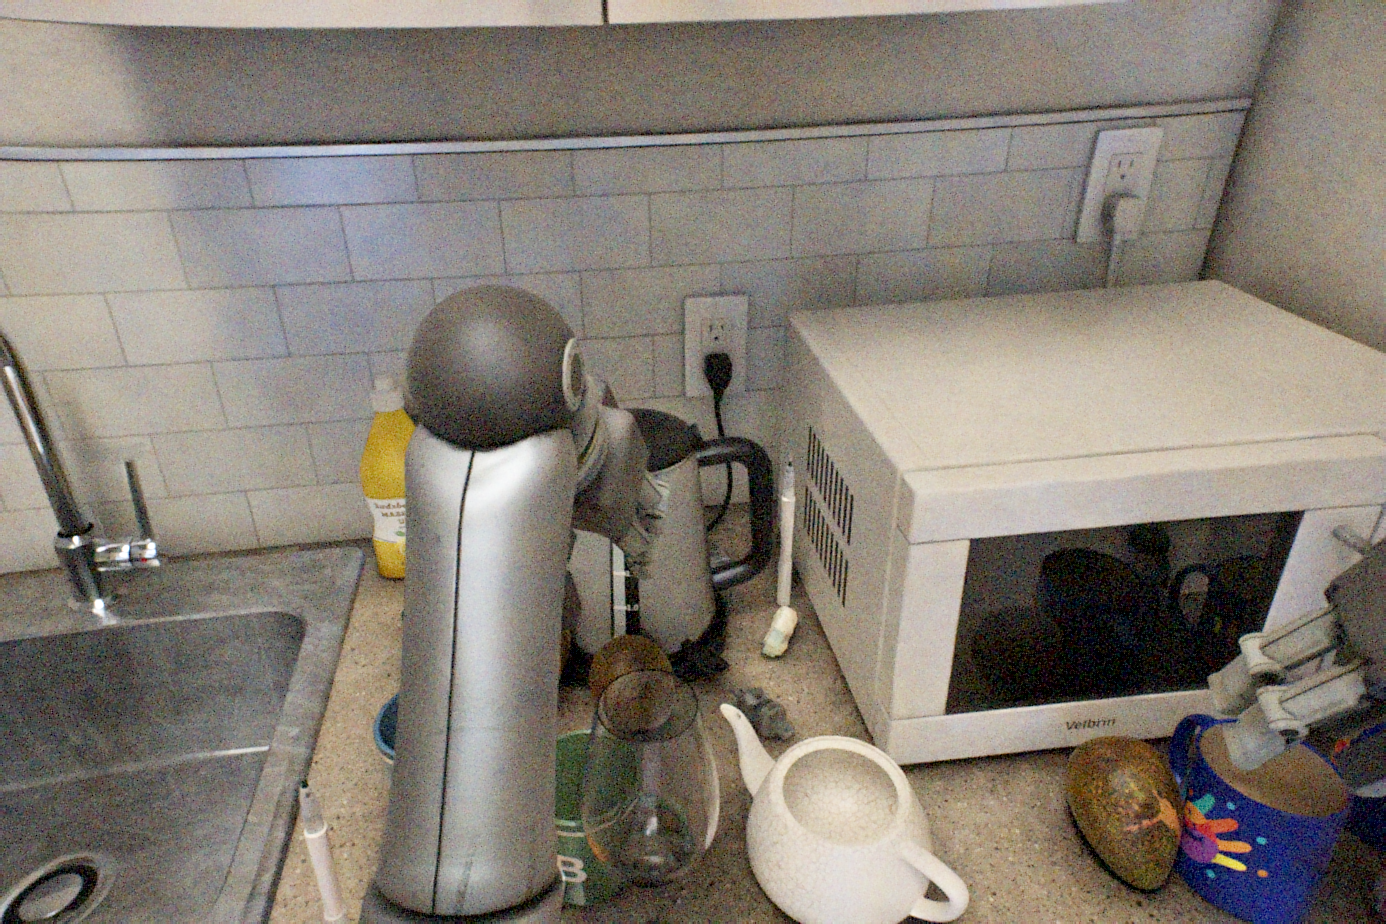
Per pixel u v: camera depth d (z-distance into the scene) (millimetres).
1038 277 1049
